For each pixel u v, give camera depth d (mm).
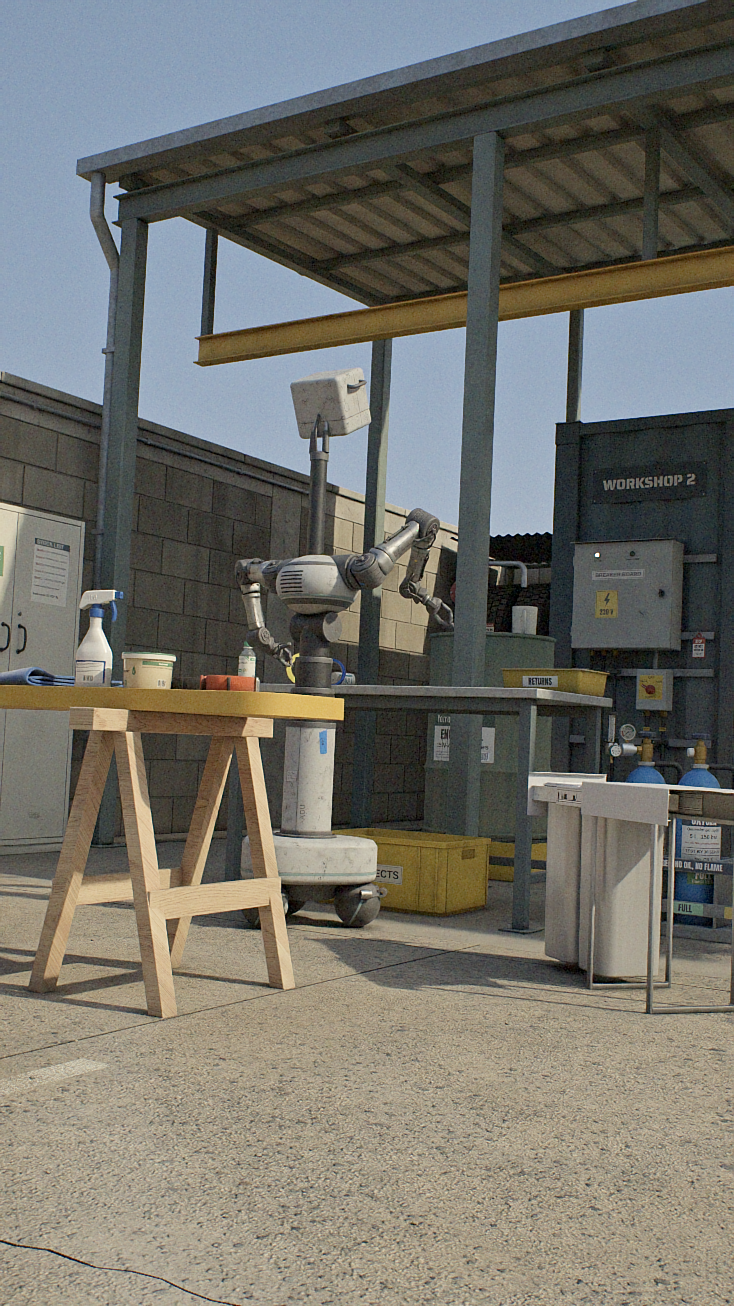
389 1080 2127
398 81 5279
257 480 7662
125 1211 1496
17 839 5573
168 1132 1798
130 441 6235
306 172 5775
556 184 6553
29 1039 2295
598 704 4314
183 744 7107
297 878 3703
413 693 4141
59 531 5772
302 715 2603
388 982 2991
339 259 7625
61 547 5782
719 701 6842
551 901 3290
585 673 4261
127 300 6248
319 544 3918
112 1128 1805
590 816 3117
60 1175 1607
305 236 7350
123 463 6195
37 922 3663
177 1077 2087
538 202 6801
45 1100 1925
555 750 7328
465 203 6747
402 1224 1494
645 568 6918
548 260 7627
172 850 6071
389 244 7412
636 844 3053
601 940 3037
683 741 6918
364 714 8068
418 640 9276
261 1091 2027
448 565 9644
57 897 2690
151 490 6881
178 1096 1968
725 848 6765
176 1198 1545
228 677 2666
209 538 7290
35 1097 1939
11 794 5543
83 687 2720
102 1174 1617
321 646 3896
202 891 2693
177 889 2626
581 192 6571
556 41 4900
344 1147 1767
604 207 6729
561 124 5145
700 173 6000
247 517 7584
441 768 5691
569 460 7420
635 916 3045
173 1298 1272
